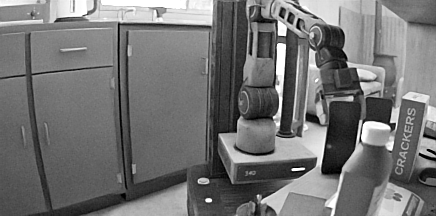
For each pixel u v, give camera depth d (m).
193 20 2.165
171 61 1.380
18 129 0.941
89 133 1.161
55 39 0.986
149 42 1.278
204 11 2.281
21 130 0.950
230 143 1.069
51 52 0.986
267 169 0.928
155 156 1.420
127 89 1.264
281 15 0.784
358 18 4.378
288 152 0.990
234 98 1.160
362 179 0.279
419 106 0.501
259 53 0.937
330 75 0.588
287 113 1.130
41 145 1.018
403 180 0.540
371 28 4.382
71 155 1.117
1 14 0.953
